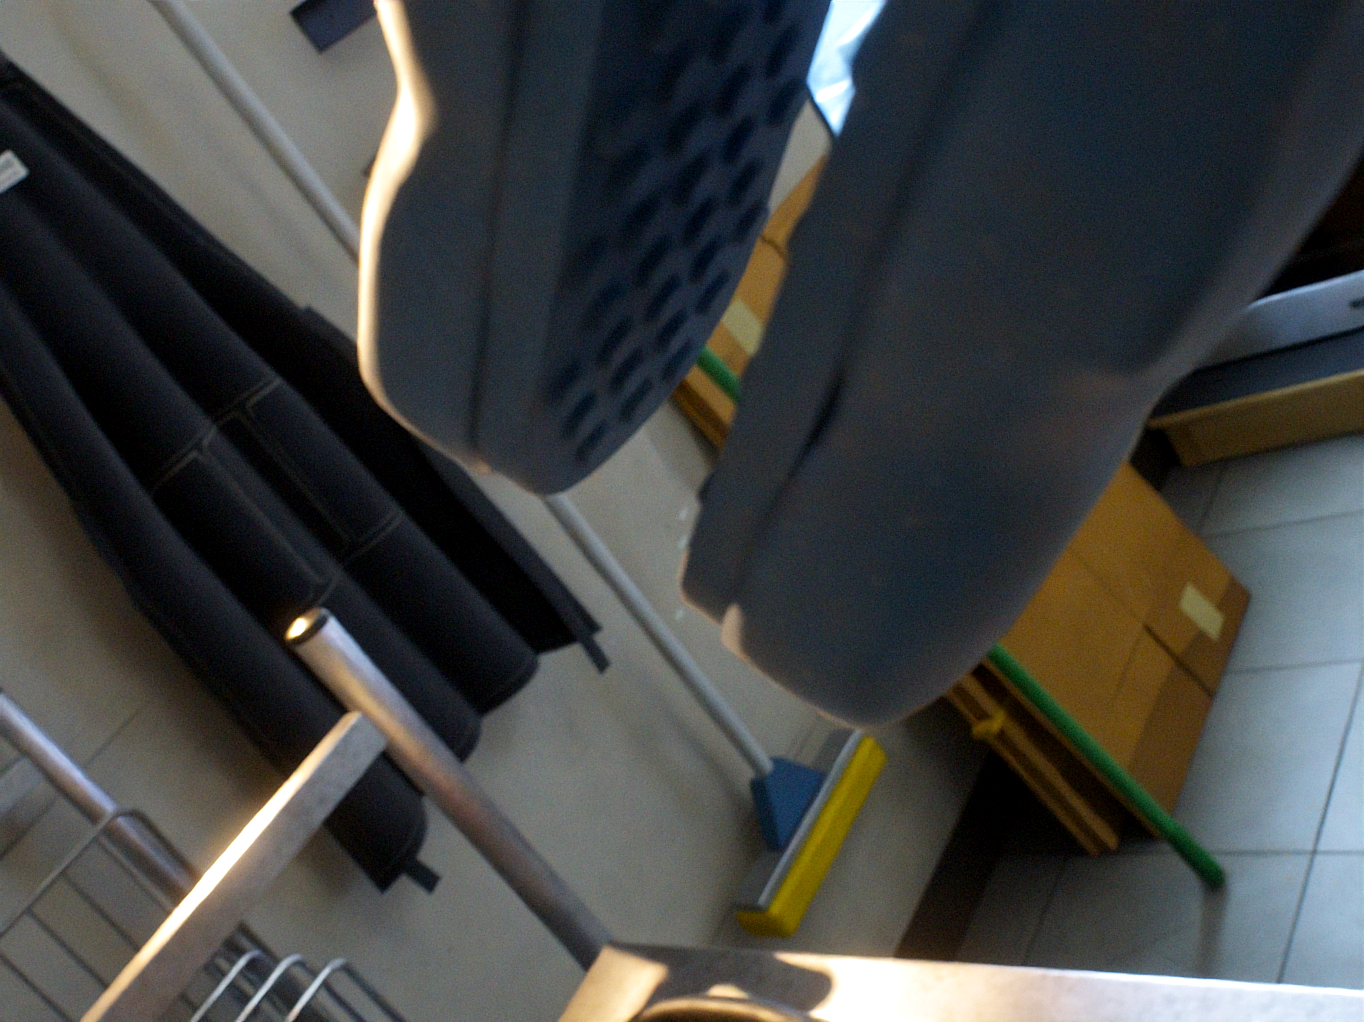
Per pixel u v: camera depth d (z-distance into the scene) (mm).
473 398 71
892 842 1877
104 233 1227
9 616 1184
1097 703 1892
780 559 64
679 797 1642
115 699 1230
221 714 1292
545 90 56
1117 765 1720
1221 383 2457
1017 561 62
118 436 1222
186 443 1233
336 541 1338
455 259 65
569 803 1536
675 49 59
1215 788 1887
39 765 1124
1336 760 1805
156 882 1170
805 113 2036
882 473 59
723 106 66
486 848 806
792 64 69
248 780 1298
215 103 1401
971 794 2003
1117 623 1972
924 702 71
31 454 1220
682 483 1737
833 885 1787
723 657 1730
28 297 1182
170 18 1312
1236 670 2044
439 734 1351
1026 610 1885
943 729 1993
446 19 55
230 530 1253
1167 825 1731
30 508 1211
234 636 1224
